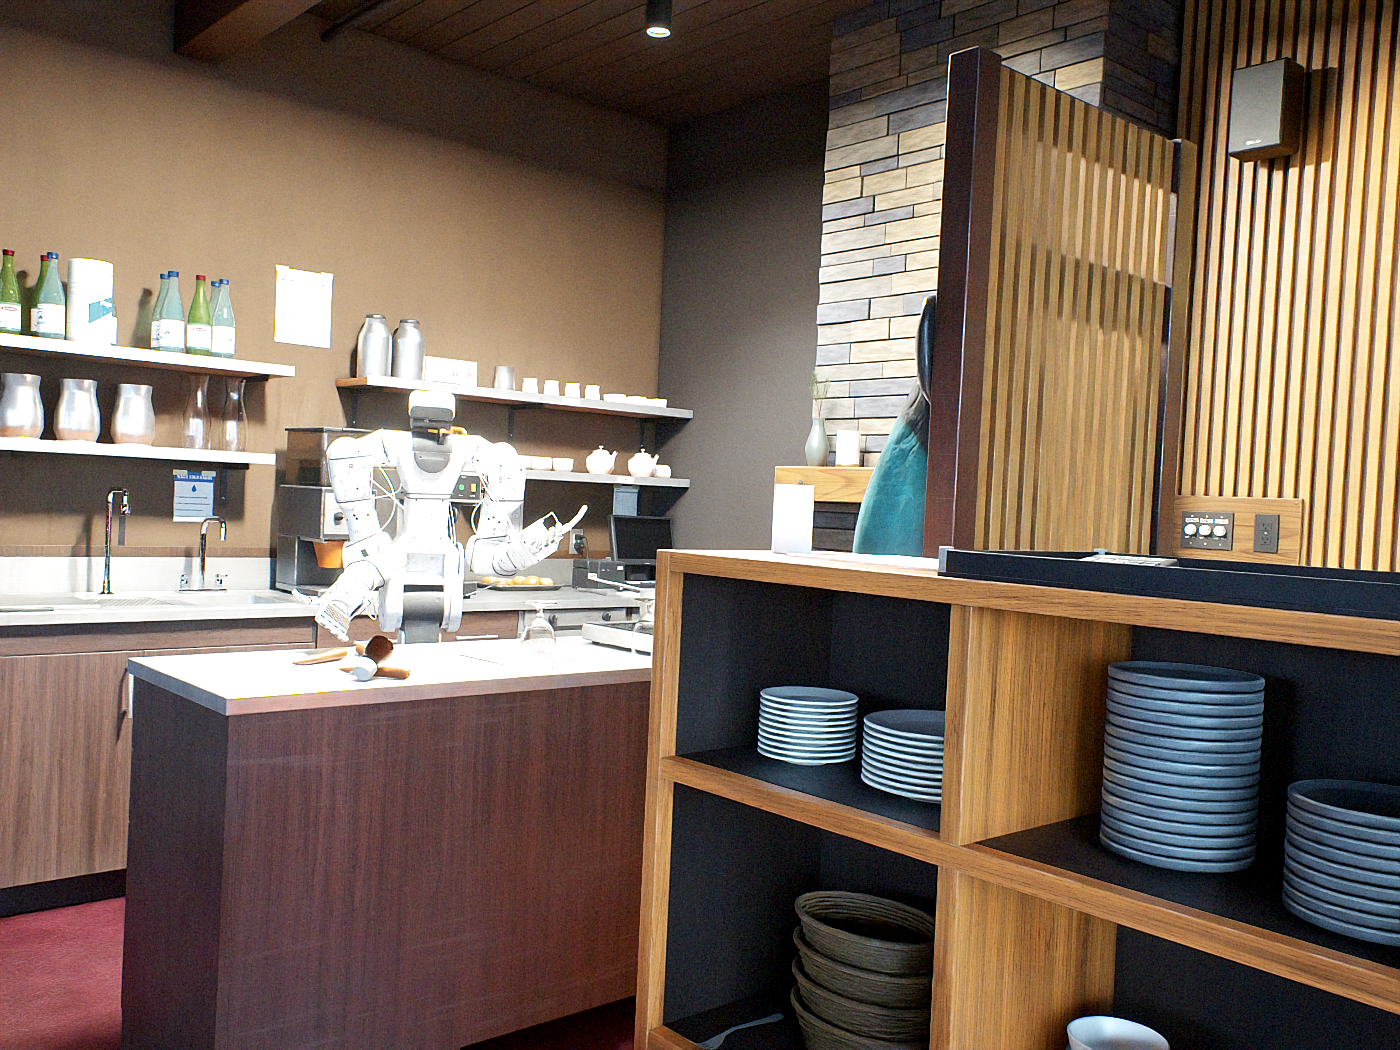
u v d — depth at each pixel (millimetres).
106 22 4211
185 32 4262
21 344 3845
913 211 4165
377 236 4891
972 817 1439
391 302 4944
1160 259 2342
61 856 3667
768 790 1661
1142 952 1641
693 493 5660
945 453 1963
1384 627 1085
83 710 3684
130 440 4142
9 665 3549
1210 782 1338
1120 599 1273
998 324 2026
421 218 5013
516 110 5282
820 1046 1739
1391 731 1417
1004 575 1394
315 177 4713
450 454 3467
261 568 4637
